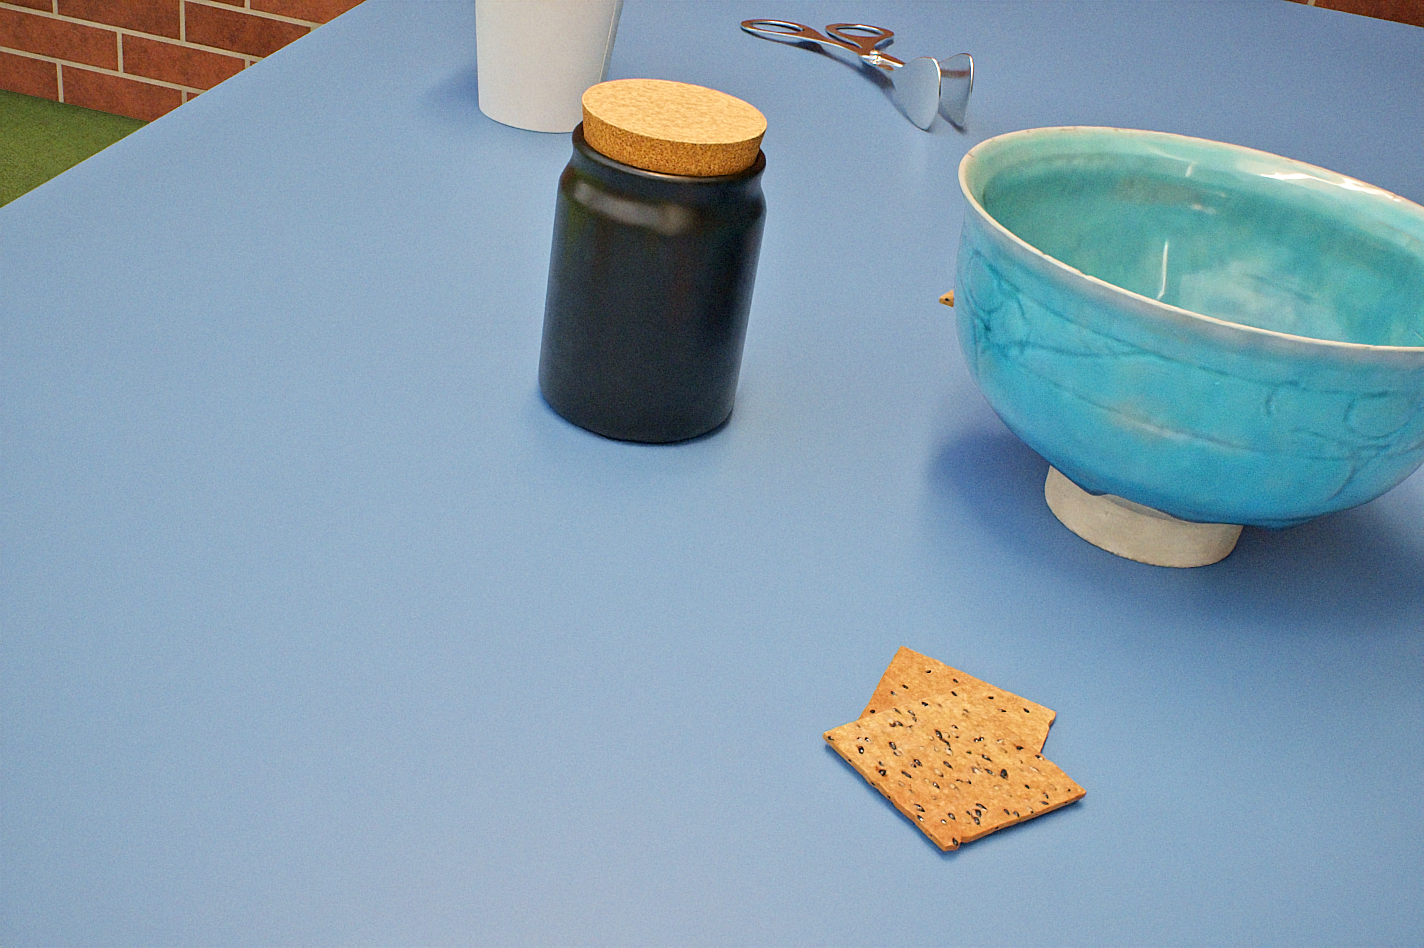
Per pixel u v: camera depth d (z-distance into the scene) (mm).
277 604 425
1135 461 448
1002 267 459
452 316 591
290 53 832
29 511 445
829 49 997
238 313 568
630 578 460
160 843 346
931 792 392
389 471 491
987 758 406
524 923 342
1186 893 380
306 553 448
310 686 399
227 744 376
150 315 557
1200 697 451
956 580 485
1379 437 436
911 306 663
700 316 506
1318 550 535
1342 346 409
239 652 406
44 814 349
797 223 727
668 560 472
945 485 536
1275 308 558
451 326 584
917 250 720
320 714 390
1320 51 1200
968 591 481
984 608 474
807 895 361
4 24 2598
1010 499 534
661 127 485
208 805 358
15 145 2458
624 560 468
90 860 339
